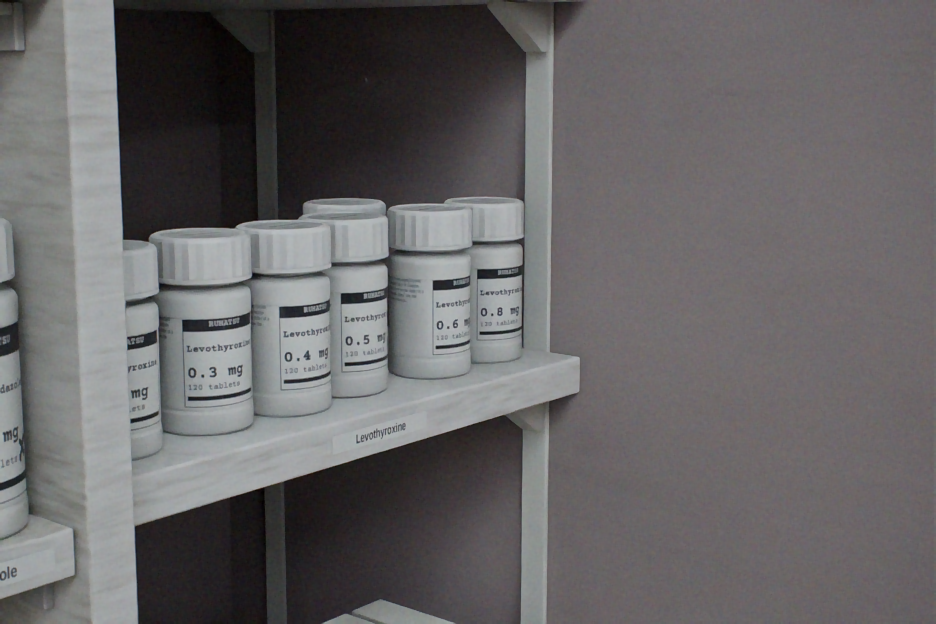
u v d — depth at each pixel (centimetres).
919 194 61.3
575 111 72.1
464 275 67.9
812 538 66.8
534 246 74.4
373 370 64.5
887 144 61.9
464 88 76.4
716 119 67.0
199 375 57.1
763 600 68.9
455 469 80.5
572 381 73.0
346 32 81.4
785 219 65.5
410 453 82.6
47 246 47.6
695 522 70.8
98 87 46.6
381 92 80.3
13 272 47.1
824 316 64.9
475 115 76.2
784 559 67.9
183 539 90.9
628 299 71.5
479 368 70.5
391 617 78.4
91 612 48.8
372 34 80.1
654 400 71.4
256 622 93.5
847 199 63.4
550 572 77.1
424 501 82.4
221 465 55.2
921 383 62.4
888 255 62.5
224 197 89.9
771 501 67.9
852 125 62.8
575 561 75.9
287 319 59.9
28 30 46.6
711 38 66.6
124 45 83.2
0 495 46.9
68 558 48.5
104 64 46.6
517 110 74.4
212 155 89.2
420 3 73.4
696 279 68.9
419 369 67.8
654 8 68.4
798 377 66.1
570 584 76.3
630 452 72.7
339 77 82.2
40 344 48.6
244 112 87.7
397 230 67.2
